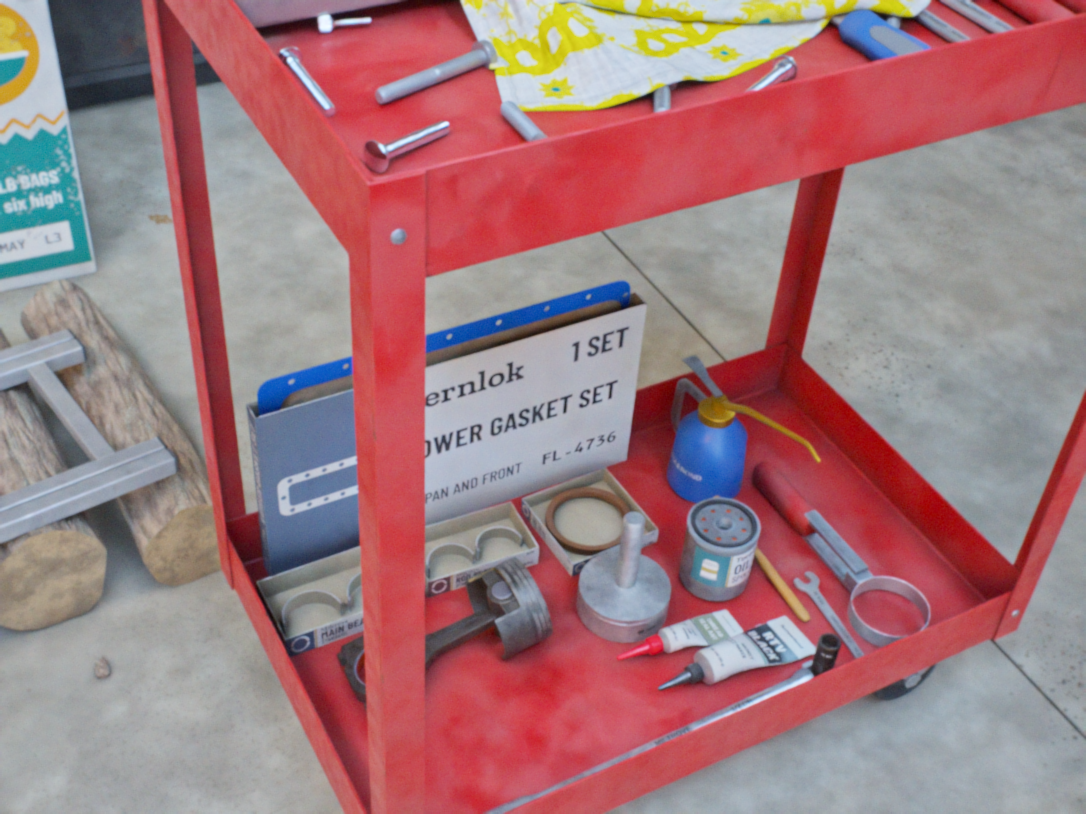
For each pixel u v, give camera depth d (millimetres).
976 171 2467
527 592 1425
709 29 1057
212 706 1542
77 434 1618
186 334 2013
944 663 1645
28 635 1600
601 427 1636
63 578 1572
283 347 2004
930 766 1537
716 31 1055
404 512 925
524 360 1502
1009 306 2176
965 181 2440
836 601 1548
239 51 907
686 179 865
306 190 862
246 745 1508
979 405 1996
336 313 2068
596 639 1490
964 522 1556
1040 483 1883
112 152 2355
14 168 1947
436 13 1054
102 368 1777
